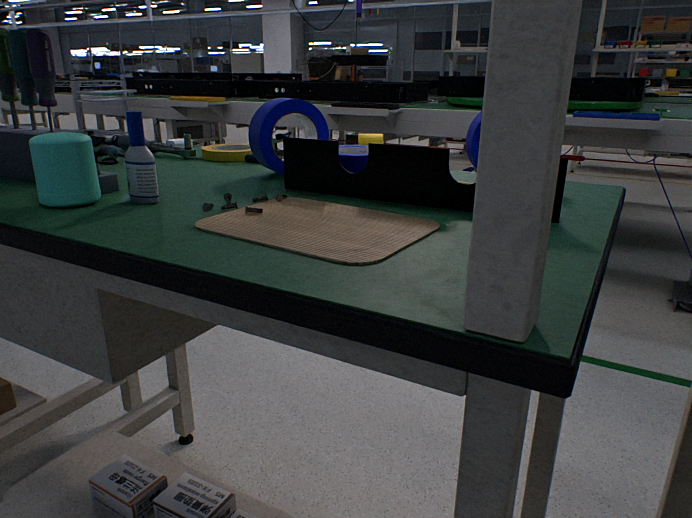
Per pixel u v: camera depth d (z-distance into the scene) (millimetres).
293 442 1439
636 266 2774
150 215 603
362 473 1329
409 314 360
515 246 304
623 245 3113
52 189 617
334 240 510
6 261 675
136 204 652
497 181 298
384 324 359
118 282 544
